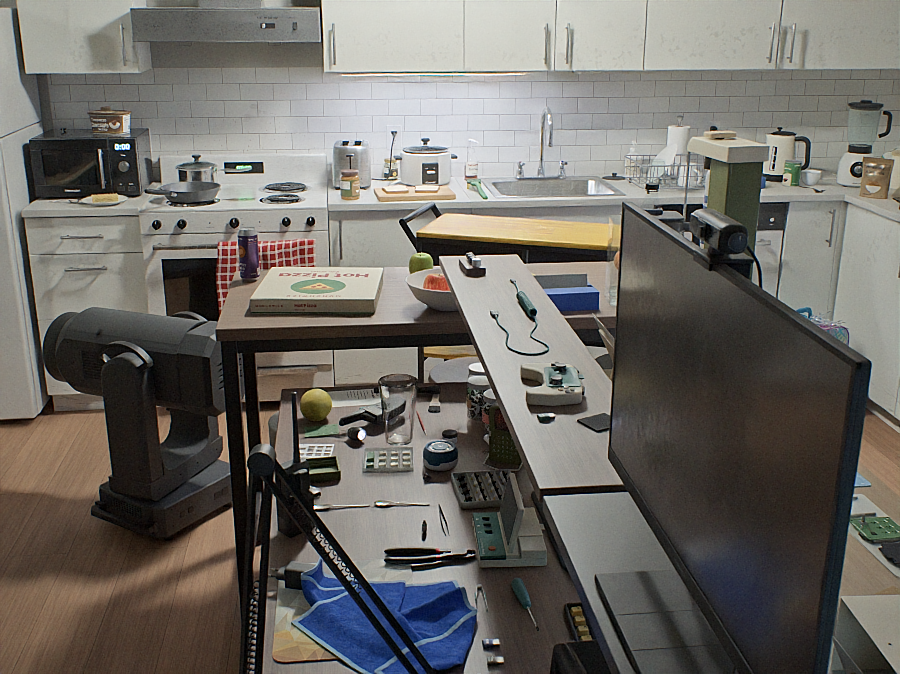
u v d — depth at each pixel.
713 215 0.883
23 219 4.163
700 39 4.422
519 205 4.260
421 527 1.916
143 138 4.377
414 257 3.003
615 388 1.204
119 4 4.111
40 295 4.172
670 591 1.078
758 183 2.690
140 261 4.174
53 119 4.536
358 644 1.556
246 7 4.254
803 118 4.928
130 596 3.043
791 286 4.541
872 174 4.296
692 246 0.936
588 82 4.754
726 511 0.866
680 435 0.978
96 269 4.120
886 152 4.782
